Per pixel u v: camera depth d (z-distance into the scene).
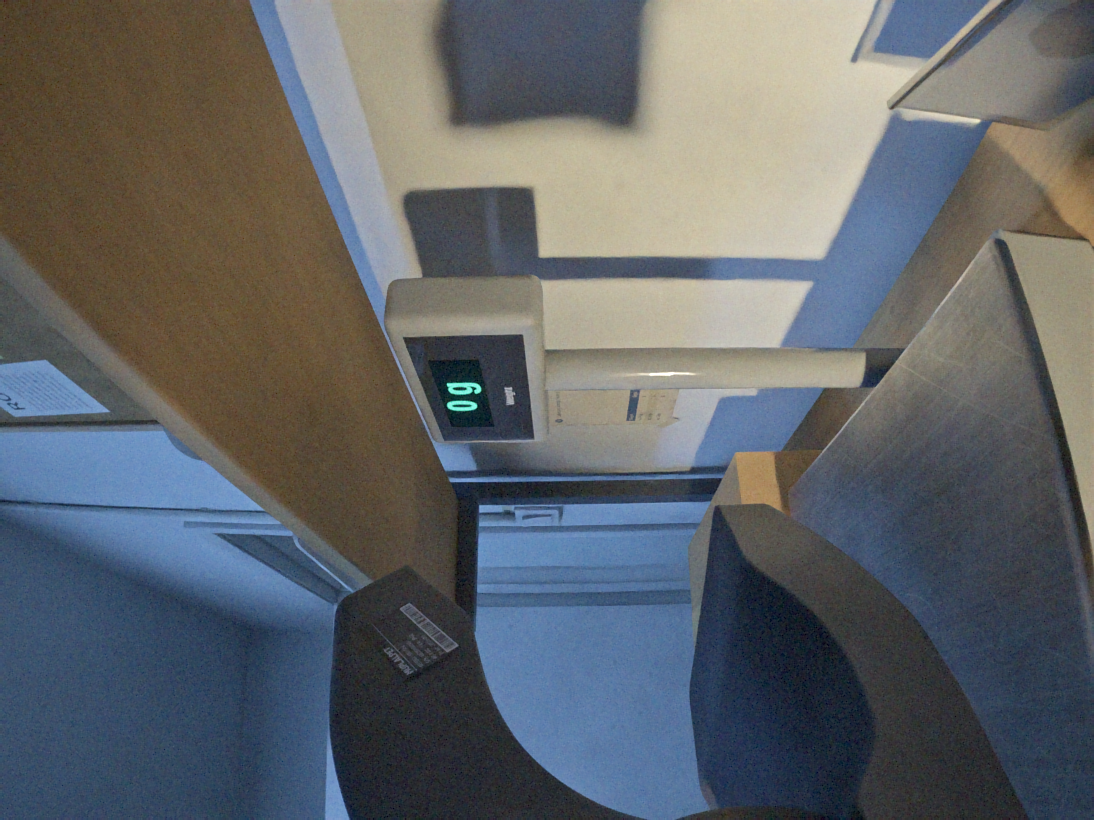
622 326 0.712
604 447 1.005
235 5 0.301
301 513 0.416
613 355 0.473
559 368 0.472
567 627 2.171
